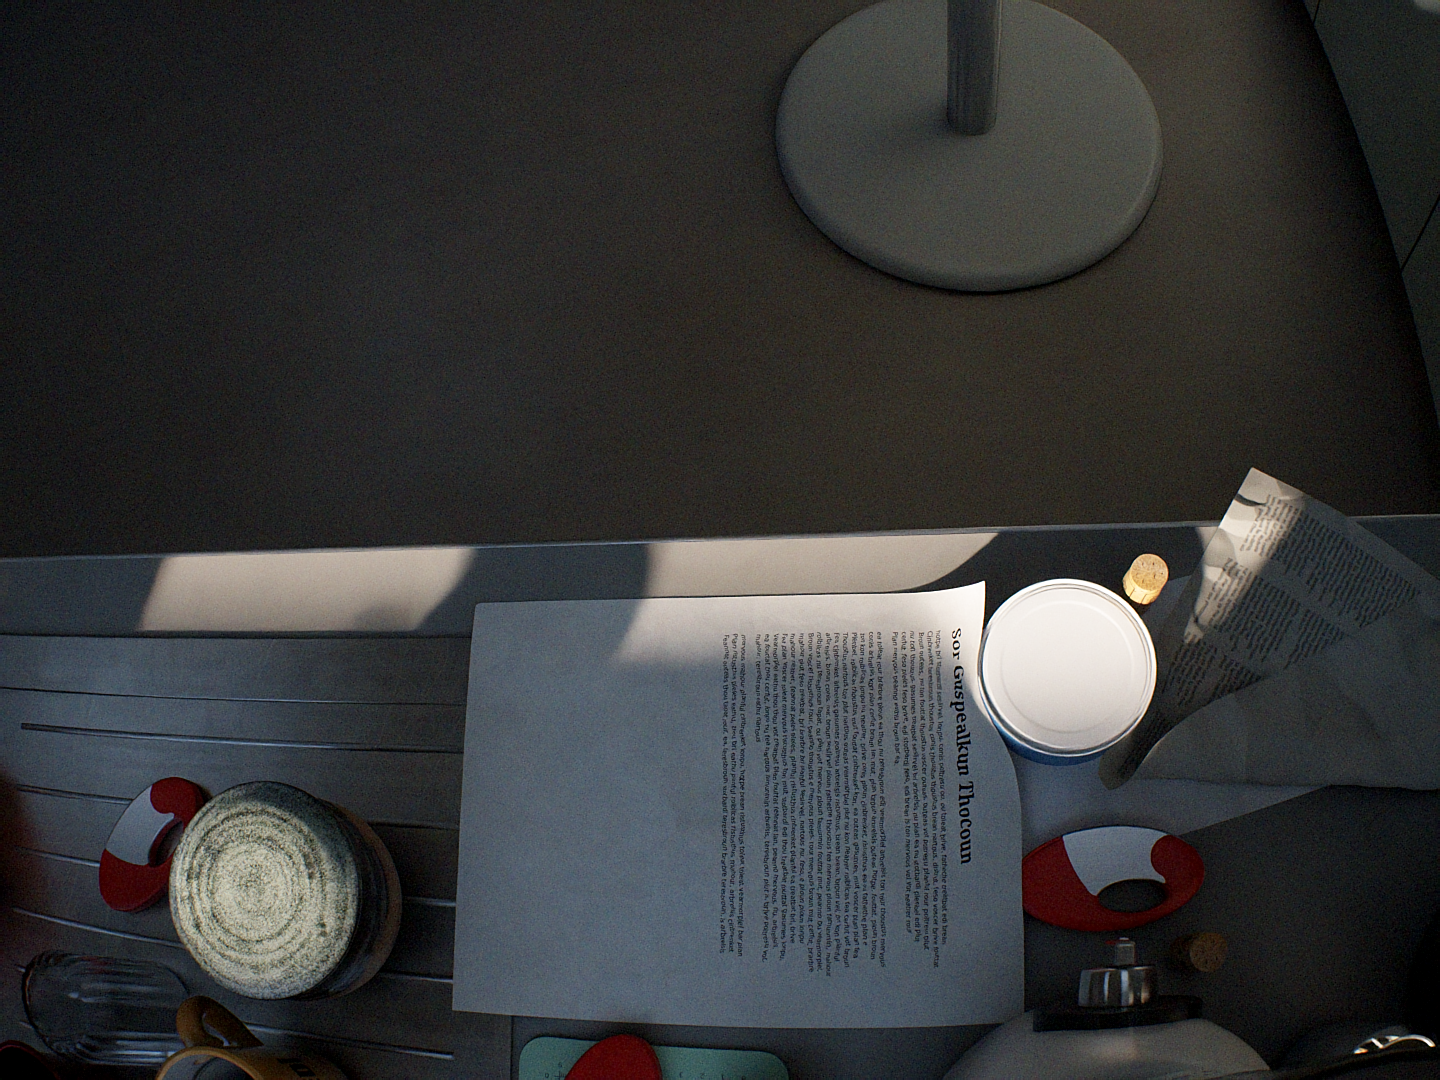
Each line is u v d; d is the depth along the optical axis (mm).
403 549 661
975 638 573
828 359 1677
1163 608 589
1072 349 1630
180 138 2039
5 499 1828
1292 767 537
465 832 598
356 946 523
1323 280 1610
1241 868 539
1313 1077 189
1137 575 551
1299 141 1695
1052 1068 408
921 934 554
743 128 1834
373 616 650
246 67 2075
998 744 566
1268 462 1534
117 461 1808
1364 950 512
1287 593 580
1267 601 580
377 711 628
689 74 1888
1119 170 1679
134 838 613
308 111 1998
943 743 583
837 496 1608
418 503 1695
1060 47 1771
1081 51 1763
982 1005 538
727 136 1832
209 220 1948
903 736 587
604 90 1902
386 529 1689
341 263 1863
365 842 549
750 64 1878
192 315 1881
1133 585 554
